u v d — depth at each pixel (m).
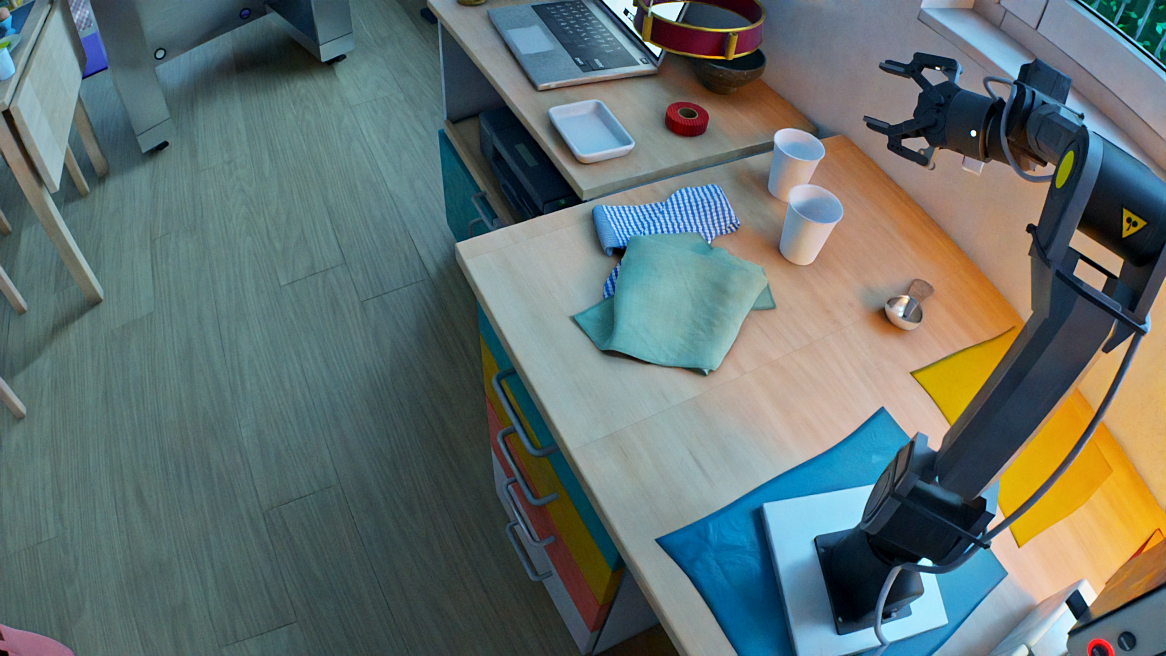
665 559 0.598
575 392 0.698
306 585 1.268
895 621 0.549
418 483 1.427
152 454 1.402
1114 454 0.677
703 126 1.003
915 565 0.482
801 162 0.826
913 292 0.793
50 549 1.216
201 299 1.684
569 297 0.770
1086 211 0.304
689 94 1.086
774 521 0.609
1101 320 0.302
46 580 1.169
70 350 1.553
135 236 1.818
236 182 1.969
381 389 1.558
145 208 1.894
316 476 1.416
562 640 1.247
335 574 1.289
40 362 1.520
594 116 1.020
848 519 0.611
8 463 1.326
